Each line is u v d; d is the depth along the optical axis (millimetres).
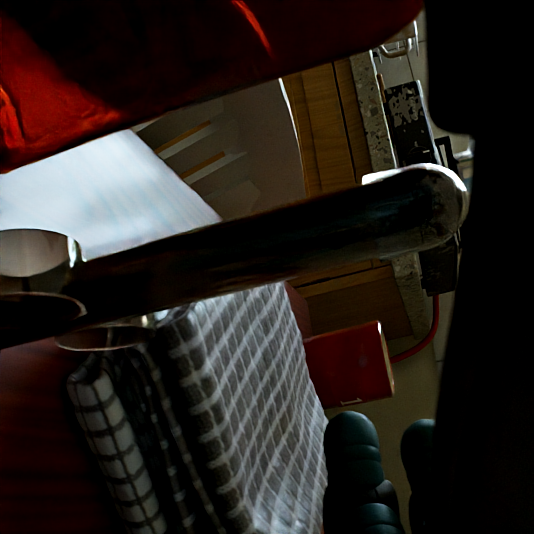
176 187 424
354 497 114
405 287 997
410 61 1663
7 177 236
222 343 266
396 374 1489
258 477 280
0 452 199
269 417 303
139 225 353
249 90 489
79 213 288
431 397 1452
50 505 219
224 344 268
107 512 256
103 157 324
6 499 195
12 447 206
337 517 112
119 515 257
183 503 252
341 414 126
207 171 572
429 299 1500
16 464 206
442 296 1493
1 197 230
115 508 263
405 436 123
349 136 1047
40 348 236
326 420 395
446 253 1087
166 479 262
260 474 284
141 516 250
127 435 243
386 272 975
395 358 1429
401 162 1096
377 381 653
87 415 239
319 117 1073
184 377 238
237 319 288
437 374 1460
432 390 1455
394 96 1128
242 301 298
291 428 326
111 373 246
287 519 281
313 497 318
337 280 995
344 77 1077
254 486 275
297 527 283
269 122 531
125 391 254
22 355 224
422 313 1209
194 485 247
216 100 493
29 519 205
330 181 1039
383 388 656
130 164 356
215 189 599
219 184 594
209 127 527
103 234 308
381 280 982
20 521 199
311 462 337
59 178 276
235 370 273
